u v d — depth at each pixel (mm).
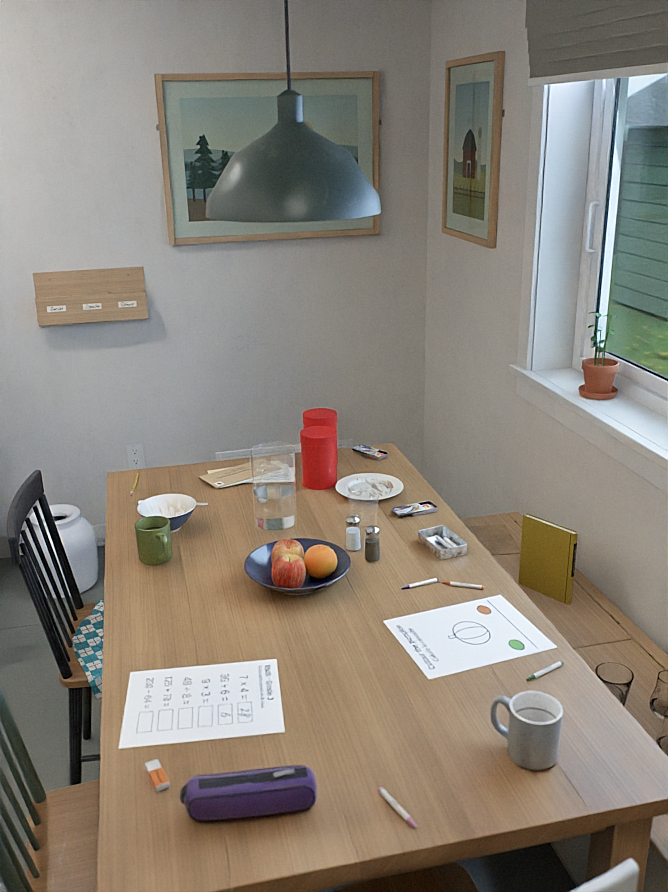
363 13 3296
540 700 1413
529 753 1363
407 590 1911
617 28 2050
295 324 3657
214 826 1283
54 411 3554
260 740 1459
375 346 3772
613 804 1306
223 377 3666
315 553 1916
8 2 3023
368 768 1390
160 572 2013
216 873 1202
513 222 2830
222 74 3234
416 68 3409
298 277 3590
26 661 2988
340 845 1244
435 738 1453
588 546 2558
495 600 1861
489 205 2939
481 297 3153
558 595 2419
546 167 2583
